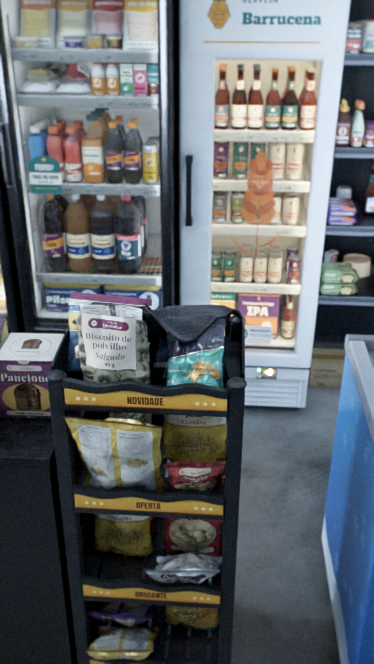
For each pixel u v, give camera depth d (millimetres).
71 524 1573
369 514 1594
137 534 1740
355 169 3208
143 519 1727
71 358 1482
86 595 1677
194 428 1602
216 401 1376
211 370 1399
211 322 1425
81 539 1632
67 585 1723
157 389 1369
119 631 1778
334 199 2980
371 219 3000
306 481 2710
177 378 1394
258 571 2292
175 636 1896
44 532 1592
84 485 1584
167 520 1734
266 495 2634
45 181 2575
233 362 1558
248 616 2129
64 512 1557
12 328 2877
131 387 1372
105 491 1518
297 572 2289
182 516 1526
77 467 1662
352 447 1833
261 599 2188
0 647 1801
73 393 1394
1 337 1680
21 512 1567
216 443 1627
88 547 1815
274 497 2624
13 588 1690
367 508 1618
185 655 1843
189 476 1449
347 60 2590
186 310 1481
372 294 3088
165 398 1382
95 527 1761
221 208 2772
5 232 2676
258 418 3106
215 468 1452
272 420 3092
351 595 1779
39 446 1522
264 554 2361
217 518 1521
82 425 1409
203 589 1631
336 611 1998
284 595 2203
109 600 1674
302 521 2507
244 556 2352
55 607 1711
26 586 1683
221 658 1755
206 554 1759
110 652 1671
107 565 1759
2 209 2632
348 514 1858
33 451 1505
